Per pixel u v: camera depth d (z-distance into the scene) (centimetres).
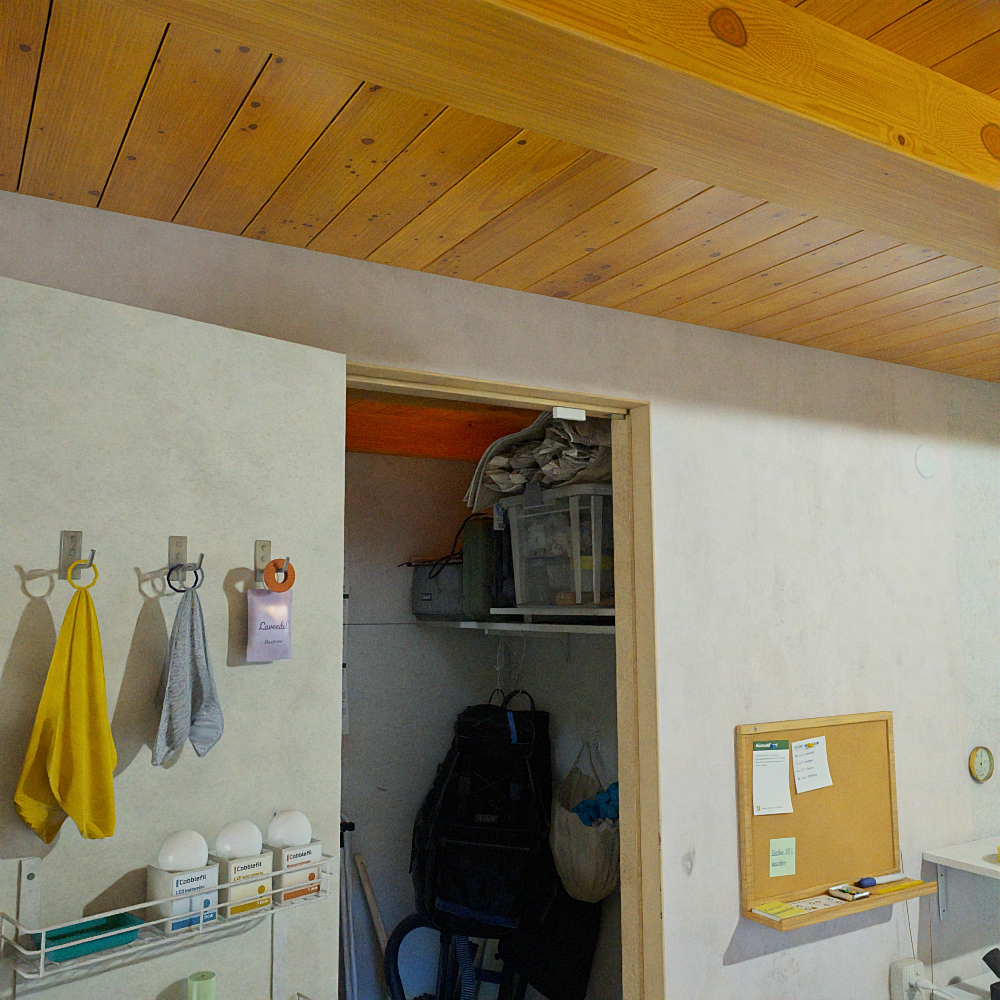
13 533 110.6
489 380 170.2
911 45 98.6
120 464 120.5
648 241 151.8
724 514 196.6
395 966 261.2
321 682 139.7
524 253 156.7
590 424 210.3
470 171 126.9
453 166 125.3
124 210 138.7
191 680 119.9
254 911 119.9
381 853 283.6
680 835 182.0
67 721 108.3
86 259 136.8
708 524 194.0
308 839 127.2
